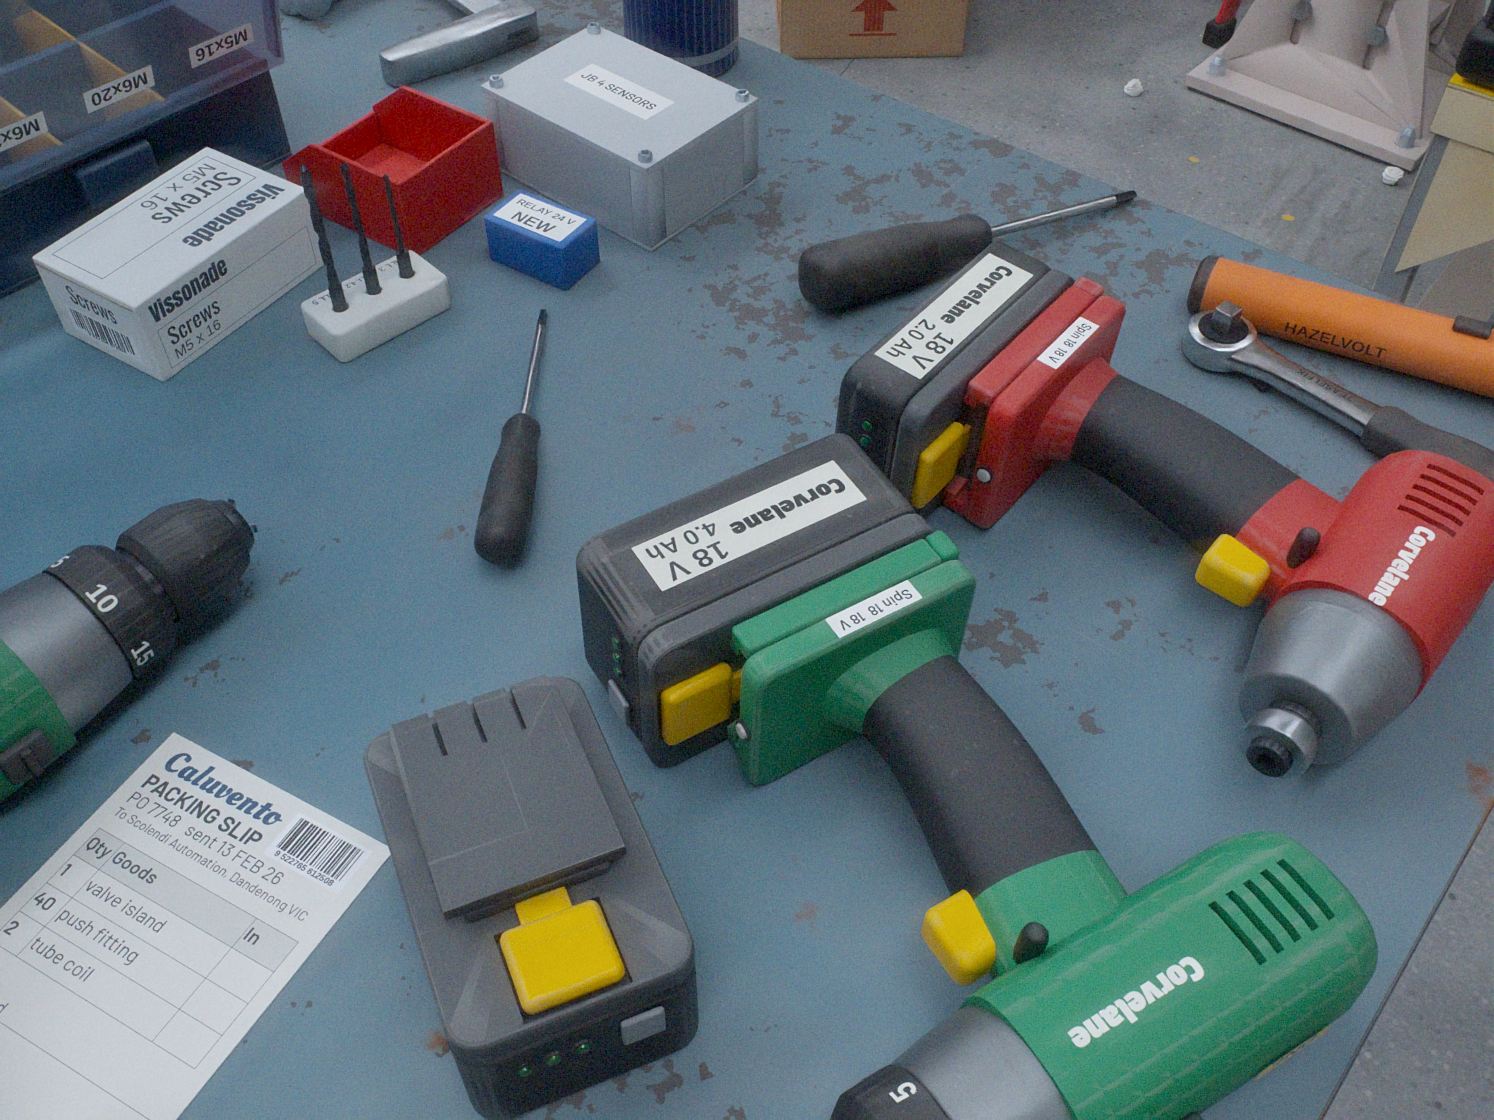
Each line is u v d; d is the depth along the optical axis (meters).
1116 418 0.583
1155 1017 0.408
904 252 0.696
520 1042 0.412
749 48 0.878
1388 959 0.482
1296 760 0.495
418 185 0.719
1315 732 0.498
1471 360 0.645
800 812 0.522
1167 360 0.684
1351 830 0.514
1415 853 0.508
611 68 0.768
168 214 0.693
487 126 0.743
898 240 0.697
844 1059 0.461
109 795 0.529
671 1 0.812
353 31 0.897
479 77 0.859
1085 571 0.597
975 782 0.468
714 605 0.487
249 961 0.485
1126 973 0.416
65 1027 0.470
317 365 0.687
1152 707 0.551
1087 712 0.550
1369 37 2.226
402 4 0.919
